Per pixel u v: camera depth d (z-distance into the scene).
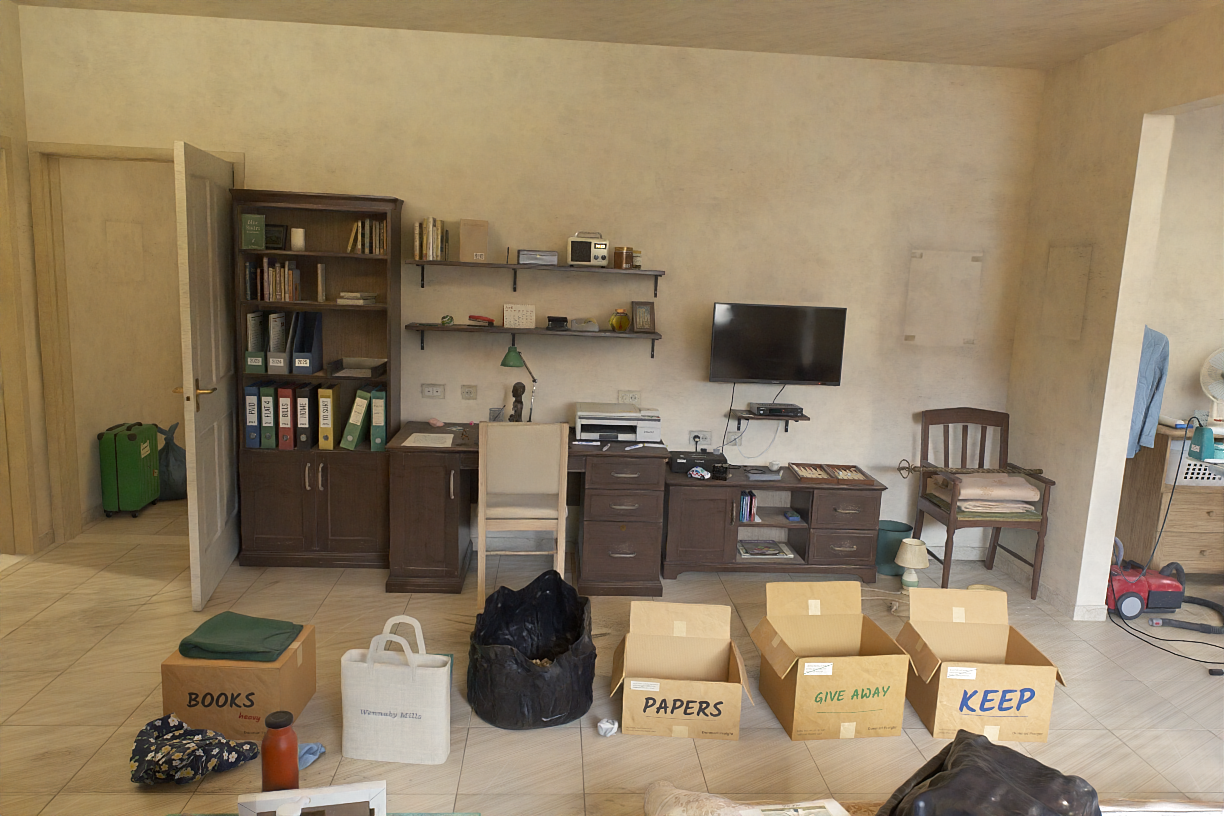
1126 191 4.124
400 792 2.768
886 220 4.919
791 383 4.820
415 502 4.340
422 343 4.844
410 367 4.873
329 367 4.467
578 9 4.068
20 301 4.499
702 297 4.920
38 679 3.373
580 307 4.882
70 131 4.544
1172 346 5.164
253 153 4.624
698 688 3.121
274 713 1.328
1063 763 3.104
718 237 4.870
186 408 3.883
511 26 4.420
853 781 2.938
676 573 4.736
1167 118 4.028
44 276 4.644
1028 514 4.603
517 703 3.127
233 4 4.242
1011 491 4.578
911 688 3.477
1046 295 4.767
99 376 5.335
